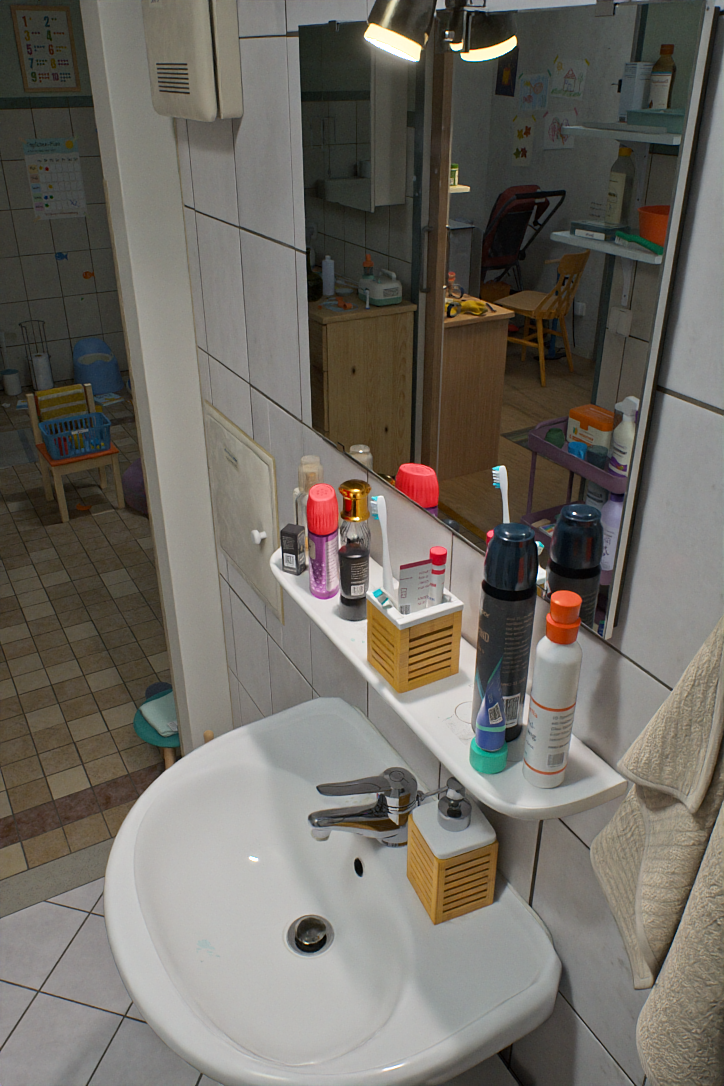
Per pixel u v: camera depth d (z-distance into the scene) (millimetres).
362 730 1374
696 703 645
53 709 2703
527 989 982
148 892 1142
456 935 1060
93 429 3690
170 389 1696
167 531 1826
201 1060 929
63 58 4734
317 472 1320
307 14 1023
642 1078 947
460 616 957
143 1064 1747
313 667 1542
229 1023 1039
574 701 793
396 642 935
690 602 716
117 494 3876
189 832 1283
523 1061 1189
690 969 668
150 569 3445
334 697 1426
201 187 1458
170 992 995
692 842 671
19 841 2248
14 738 2590
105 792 2396
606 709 847
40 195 4966
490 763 847
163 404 1702
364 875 1189
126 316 1676
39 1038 1794
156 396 1688
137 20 1404
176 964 1066
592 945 970
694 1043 683
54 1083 1715
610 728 849
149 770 2470
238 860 1292
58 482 3706
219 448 1692
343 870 1235
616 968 939
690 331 651
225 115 1234
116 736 2595
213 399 1671
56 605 3219
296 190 1157
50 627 3094
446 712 937
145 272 1578
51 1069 1739
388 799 1141
